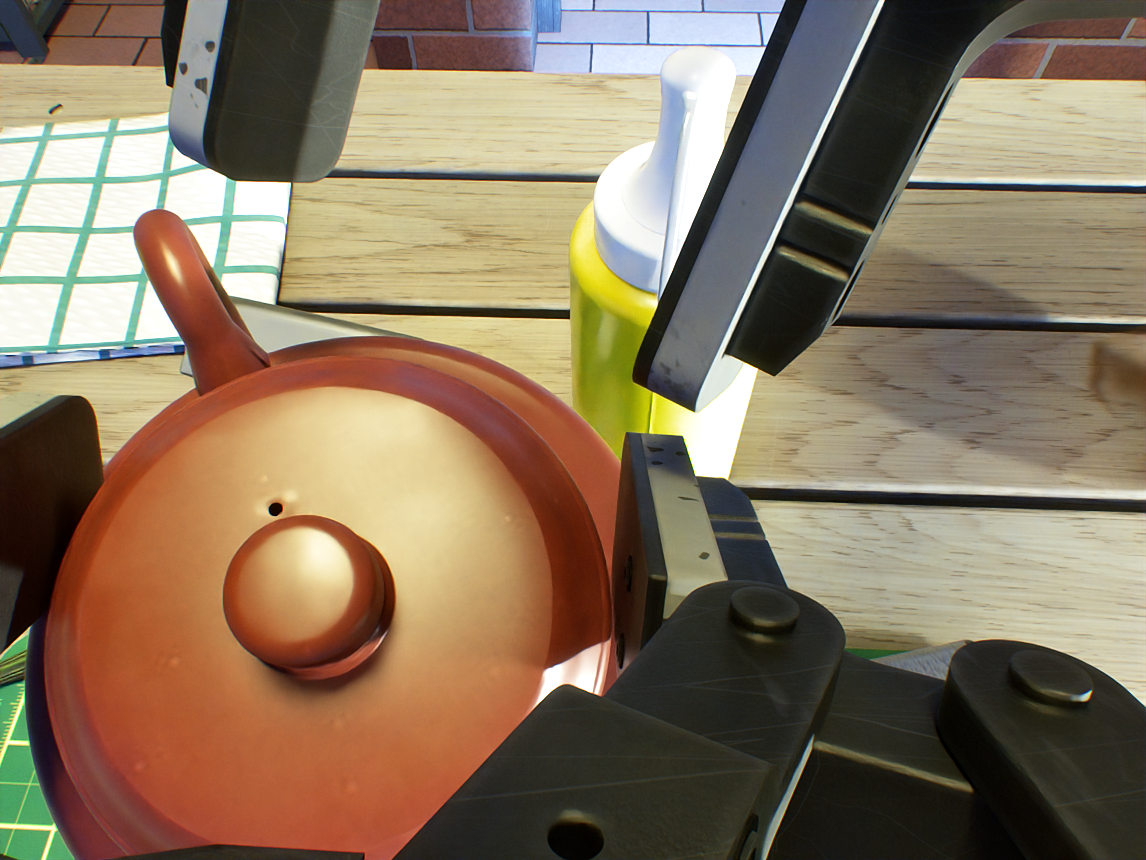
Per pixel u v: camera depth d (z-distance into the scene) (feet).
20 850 0.908
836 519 1.108
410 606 0.310
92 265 1.316
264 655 0.271
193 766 0.292
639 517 0.272
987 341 1.256
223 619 0.306
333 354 0.413
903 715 0.210
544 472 0.345
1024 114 1.522
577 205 1.419
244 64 0.301
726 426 0.926
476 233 1.389
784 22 0.225
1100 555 1.076
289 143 0.339
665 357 0.259
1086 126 1.502
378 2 0.345
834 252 0.246
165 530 0.316
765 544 0.288
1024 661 0.197
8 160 1.434
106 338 1.253
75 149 1.445
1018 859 0.190
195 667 0.301
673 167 0.706
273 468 0.324
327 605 0.274
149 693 0.298
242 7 0.289
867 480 1.138
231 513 0.318
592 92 1.573
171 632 0.304
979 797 0.189
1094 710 0.190
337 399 0.336
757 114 0.233
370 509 0.321
